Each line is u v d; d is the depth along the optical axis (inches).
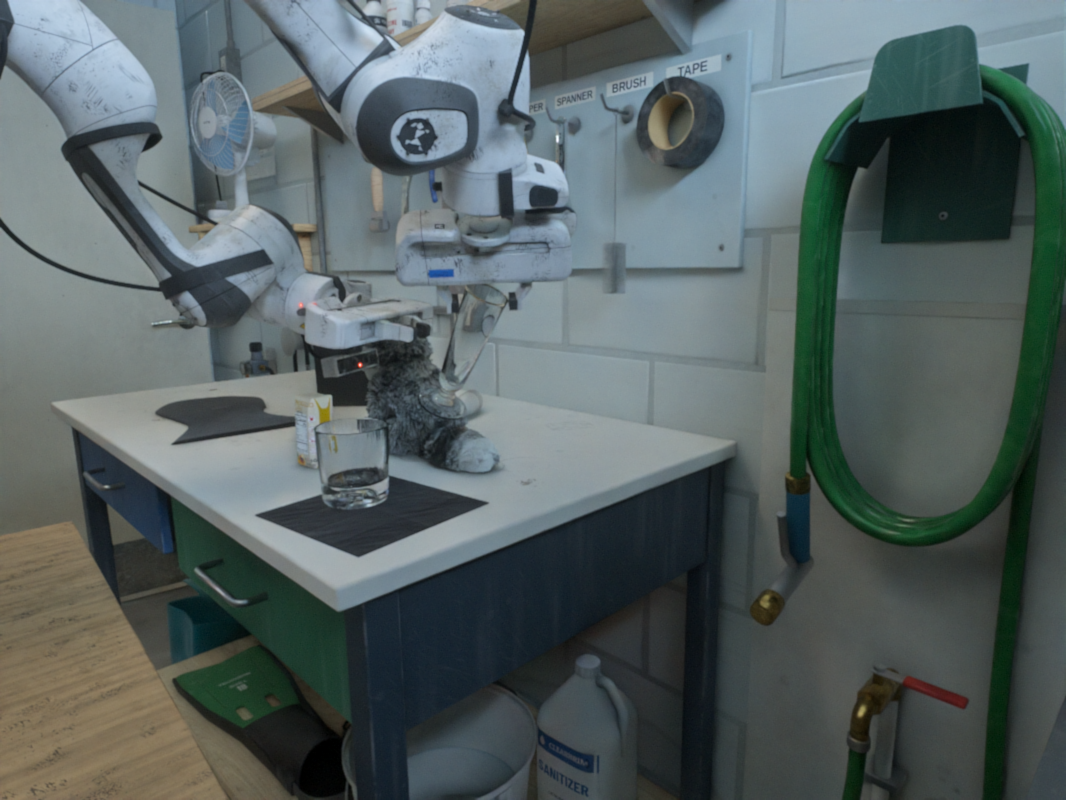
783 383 39.73
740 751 45.81
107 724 22.44
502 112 24.24
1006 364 31.78
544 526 30.64
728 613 44.88
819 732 41.28
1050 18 28.99
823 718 40.96
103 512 60.10
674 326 44.63
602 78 45.08
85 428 49.14
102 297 89.33
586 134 46.69
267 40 78.64
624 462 38.02
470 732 45.88
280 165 80.67
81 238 87.05
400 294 66.66
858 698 34.59
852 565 38.36
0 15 26.76
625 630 51.69
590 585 34.58
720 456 41.06
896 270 34.65
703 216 41.24
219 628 70.76
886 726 36.75
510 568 30.29
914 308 34.16
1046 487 31.36
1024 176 30.36
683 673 48.28
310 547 26.93
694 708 44.96
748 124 38.83
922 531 31.39
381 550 26.56
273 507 31.52
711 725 45.65
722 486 42.51
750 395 41.46
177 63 90.50
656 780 51.66
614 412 49.36
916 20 32.47
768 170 38.62
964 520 29.80
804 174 37.22
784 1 36.75
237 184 74.80
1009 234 30.97
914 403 34.85
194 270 31.76
